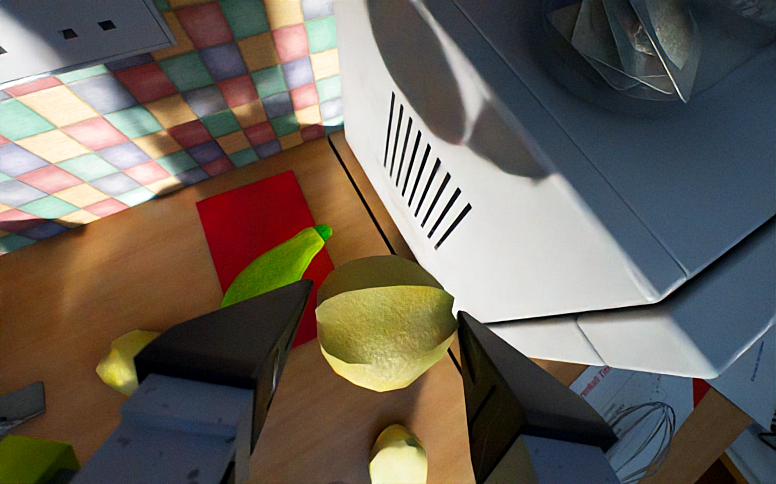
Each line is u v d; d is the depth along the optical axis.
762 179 0.128
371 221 0.381
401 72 0.190
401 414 0.308
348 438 0.296
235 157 0.373
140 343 0.280
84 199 0.316
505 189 0.149
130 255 0.337
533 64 0.139
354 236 0.372
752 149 0.134
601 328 0.133
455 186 0.193
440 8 0.147
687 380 0.349
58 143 0.255
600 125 0.130
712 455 0.324
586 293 0.131
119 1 0.177
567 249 0.130
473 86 0.137
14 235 0.311
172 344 0.066
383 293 0.103
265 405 0.081
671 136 0.132
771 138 0.138
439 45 0.146
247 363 0.066
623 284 0.112
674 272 0.108
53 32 0.175
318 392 0.308
